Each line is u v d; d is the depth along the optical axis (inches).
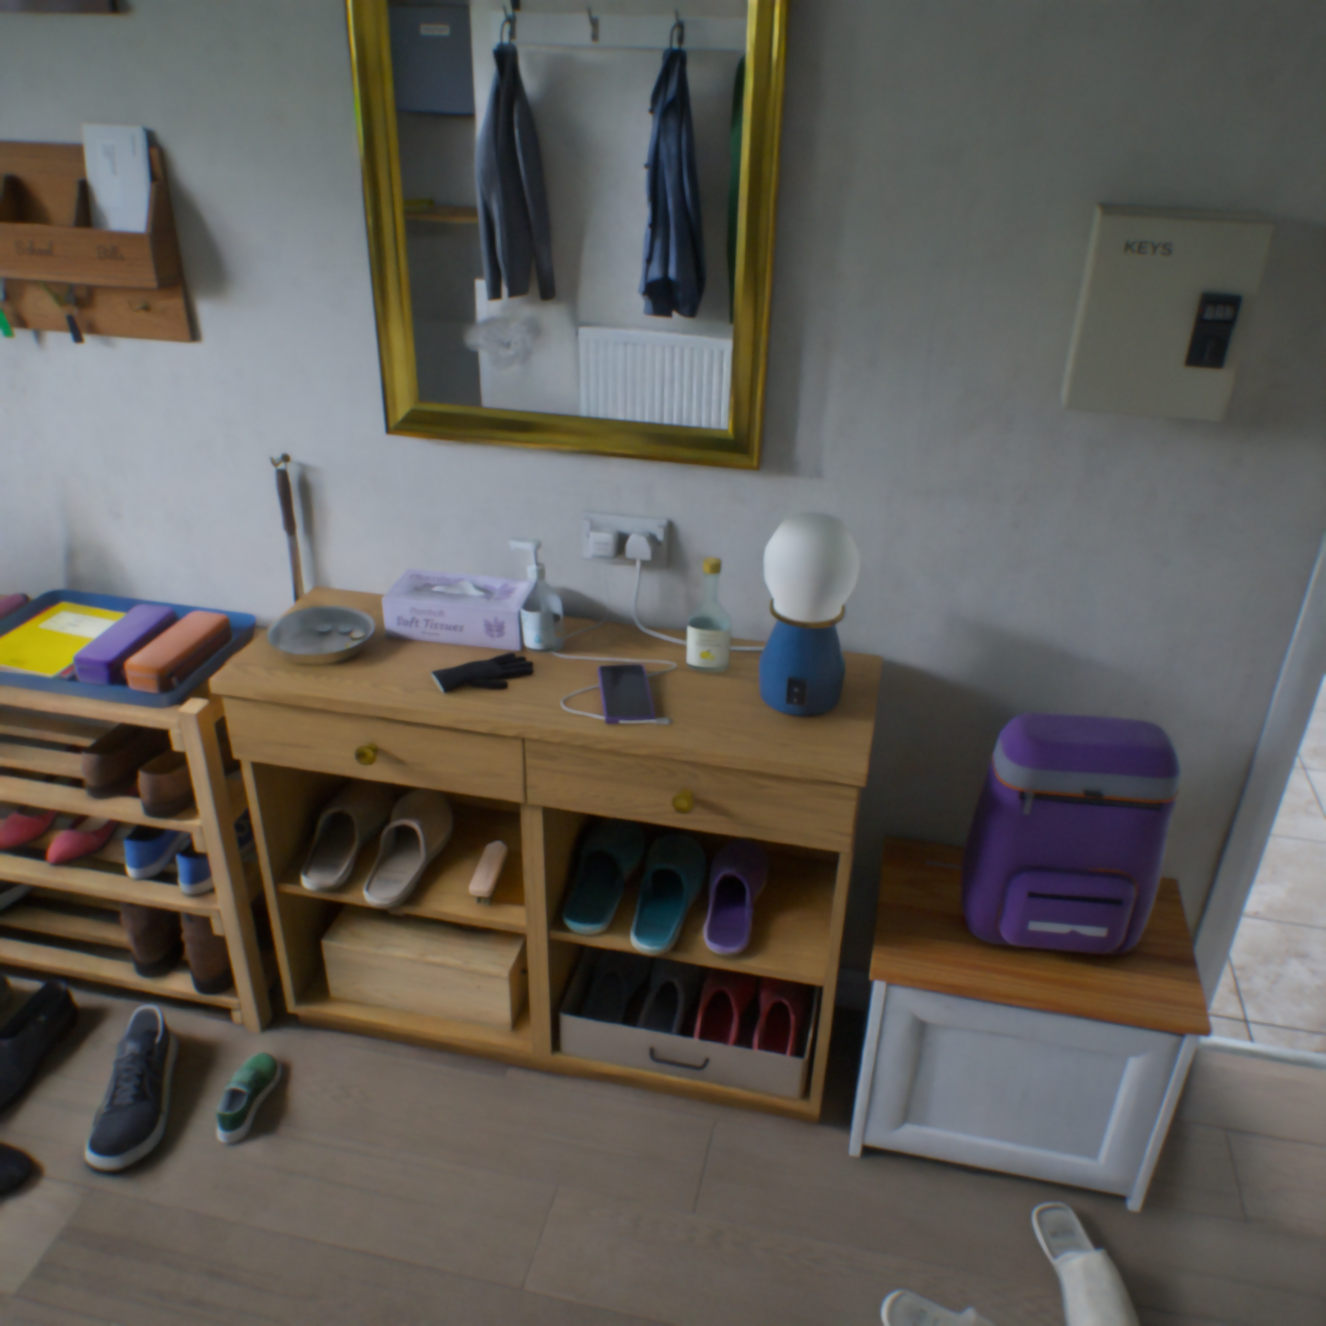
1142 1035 70.01
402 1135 80.97
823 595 65.44
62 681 76.56
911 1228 75.64
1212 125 59.20
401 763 72.46
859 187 64.20
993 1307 71.13
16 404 82.94
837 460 71.82
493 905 80.20
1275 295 62.24
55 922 94.28
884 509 72.65
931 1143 78.20
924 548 73.29
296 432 79.10
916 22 59.89
